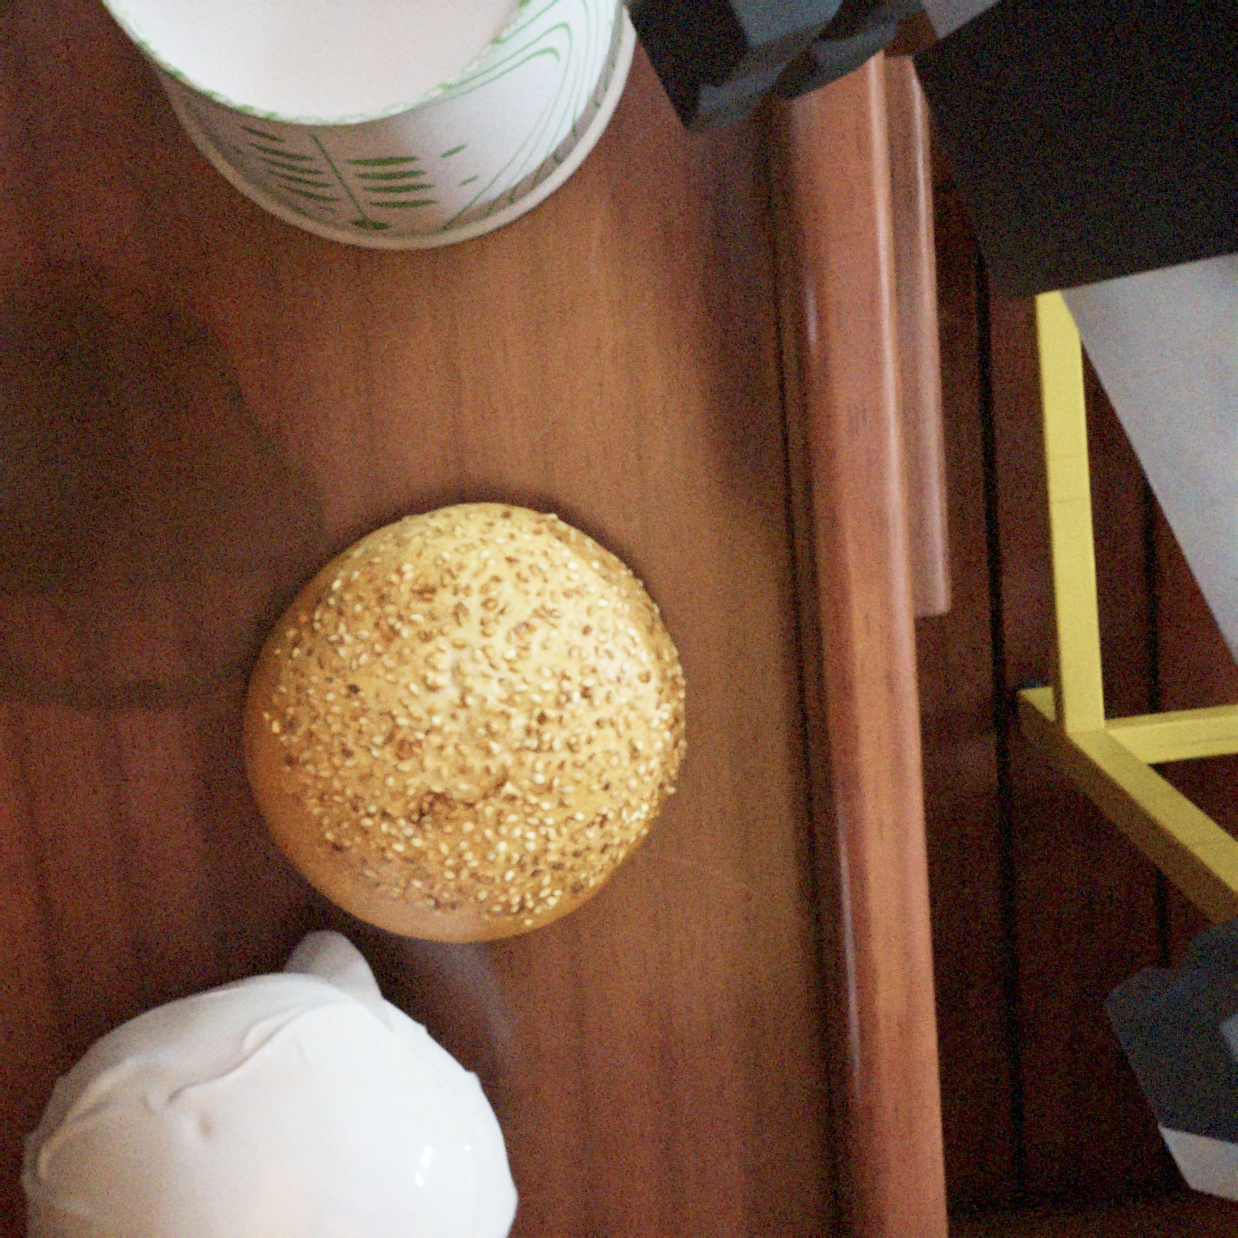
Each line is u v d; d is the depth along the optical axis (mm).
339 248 310
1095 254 81
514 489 320
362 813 294
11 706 323
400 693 289
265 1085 290
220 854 331
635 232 312
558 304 314
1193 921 1290
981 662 1245
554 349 315
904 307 402
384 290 312
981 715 1253
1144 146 73
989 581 1240
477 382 316
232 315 312
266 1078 290
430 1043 315
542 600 292
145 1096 291
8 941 332
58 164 306
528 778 292
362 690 290
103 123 305
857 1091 315
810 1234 351
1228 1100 126
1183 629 1247
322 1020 299
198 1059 293
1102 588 1238
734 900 337
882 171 284
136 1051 298
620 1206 348
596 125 304
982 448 1222
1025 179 84
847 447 290
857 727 300
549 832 296
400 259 311
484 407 317
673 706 307
